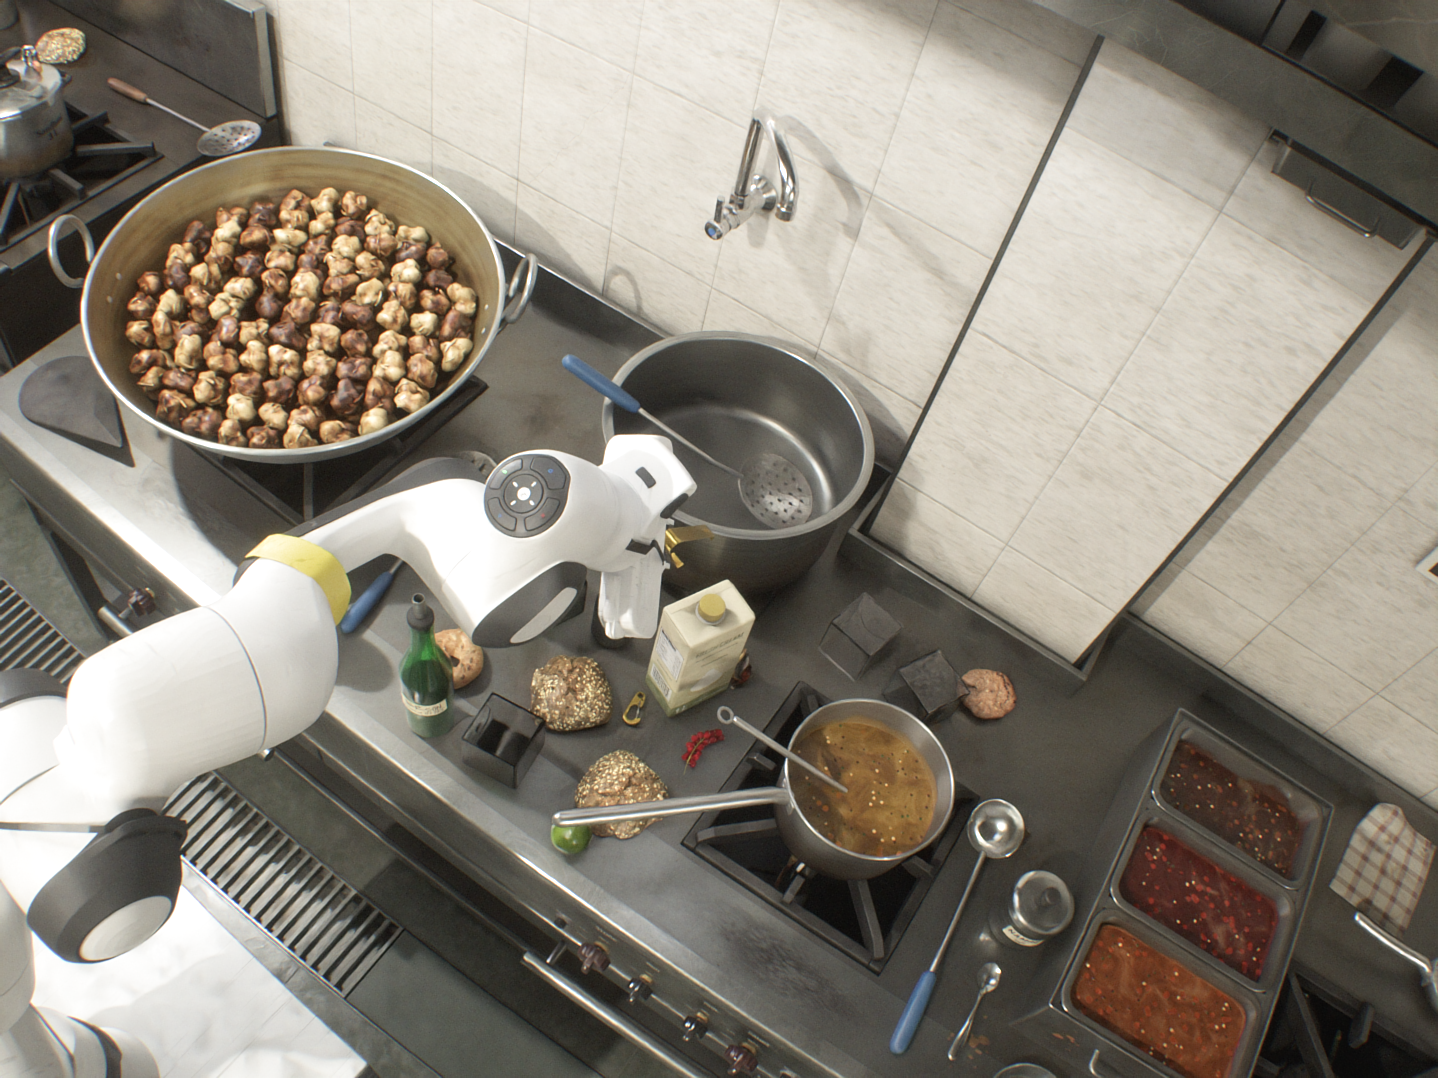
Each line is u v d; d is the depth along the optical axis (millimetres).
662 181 1613
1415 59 215
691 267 1700
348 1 1711
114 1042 998
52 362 1619
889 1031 1264
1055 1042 1247
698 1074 1474
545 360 1810
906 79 1280
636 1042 1492
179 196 1559
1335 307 1010
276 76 1952
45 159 1730
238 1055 1104
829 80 1341
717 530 1393
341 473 2013
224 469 1558
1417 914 1471
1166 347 1158
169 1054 1088
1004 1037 1280
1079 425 1297
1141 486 1302
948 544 1566
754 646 1556
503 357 1797
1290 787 1428
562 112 1627
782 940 1312
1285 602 1464
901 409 1652
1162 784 1438
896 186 1394
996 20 1165
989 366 1318
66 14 2112
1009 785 1494
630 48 1475
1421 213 852
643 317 1840
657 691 1461
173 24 1938
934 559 1604
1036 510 1427
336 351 1533
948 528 1545
